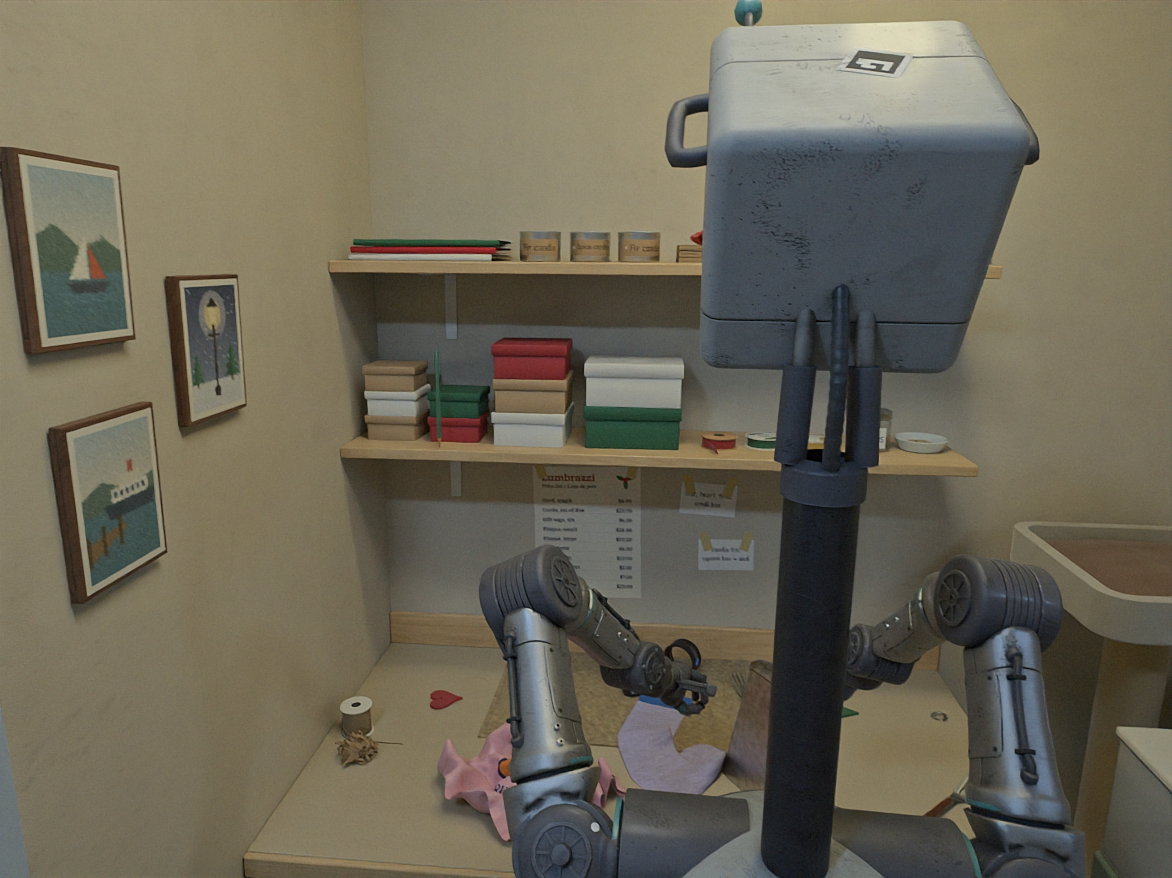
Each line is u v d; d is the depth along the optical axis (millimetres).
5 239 676
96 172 759
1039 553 1369
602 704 1473
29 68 696
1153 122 1368
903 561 1578
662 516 1604
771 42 534
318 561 1329
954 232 474
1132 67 1353
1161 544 1376
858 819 660
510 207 1500
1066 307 1447
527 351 1370
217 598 1022
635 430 1393
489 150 1481
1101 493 1513
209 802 1016
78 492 749
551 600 775
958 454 1381
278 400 1172
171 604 924
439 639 1695
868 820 658
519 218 1502
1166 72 1350
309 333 1270
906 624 844
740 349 557
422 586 1687
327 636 1374
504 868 1083
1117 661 1337
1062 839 625
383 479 1637
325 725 1376
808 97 473
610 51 1424
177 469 928
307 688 1299
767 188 468
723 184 470
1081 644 1581
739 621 1638
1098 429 1488
